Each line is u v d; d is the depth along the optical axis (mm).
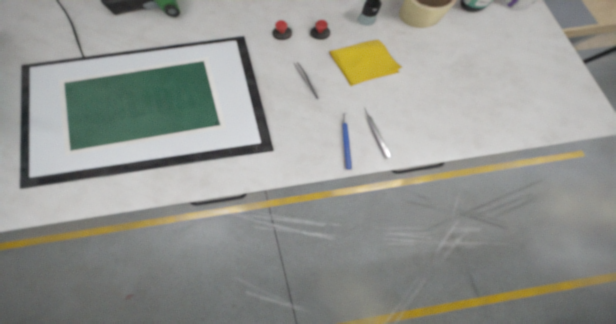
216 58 431
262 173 388
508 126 409
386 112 415
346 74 428
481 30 457
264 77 431
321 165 391
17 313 1118
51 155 386
